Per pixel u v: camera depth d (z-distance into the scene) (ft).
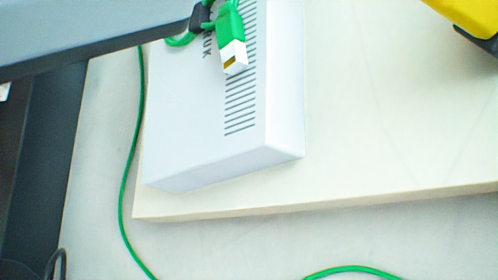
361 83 1.077
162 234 1.451
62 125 1.819
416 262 0.989
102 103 1.780
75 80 1.862
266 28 1.140
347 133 1.072
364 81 1.073
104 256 1.593
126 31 0.197
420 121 0.977
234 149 1.120
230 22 1.160
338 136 1.084
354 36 1.113
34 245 1.721
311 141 1.124
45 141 1.779
